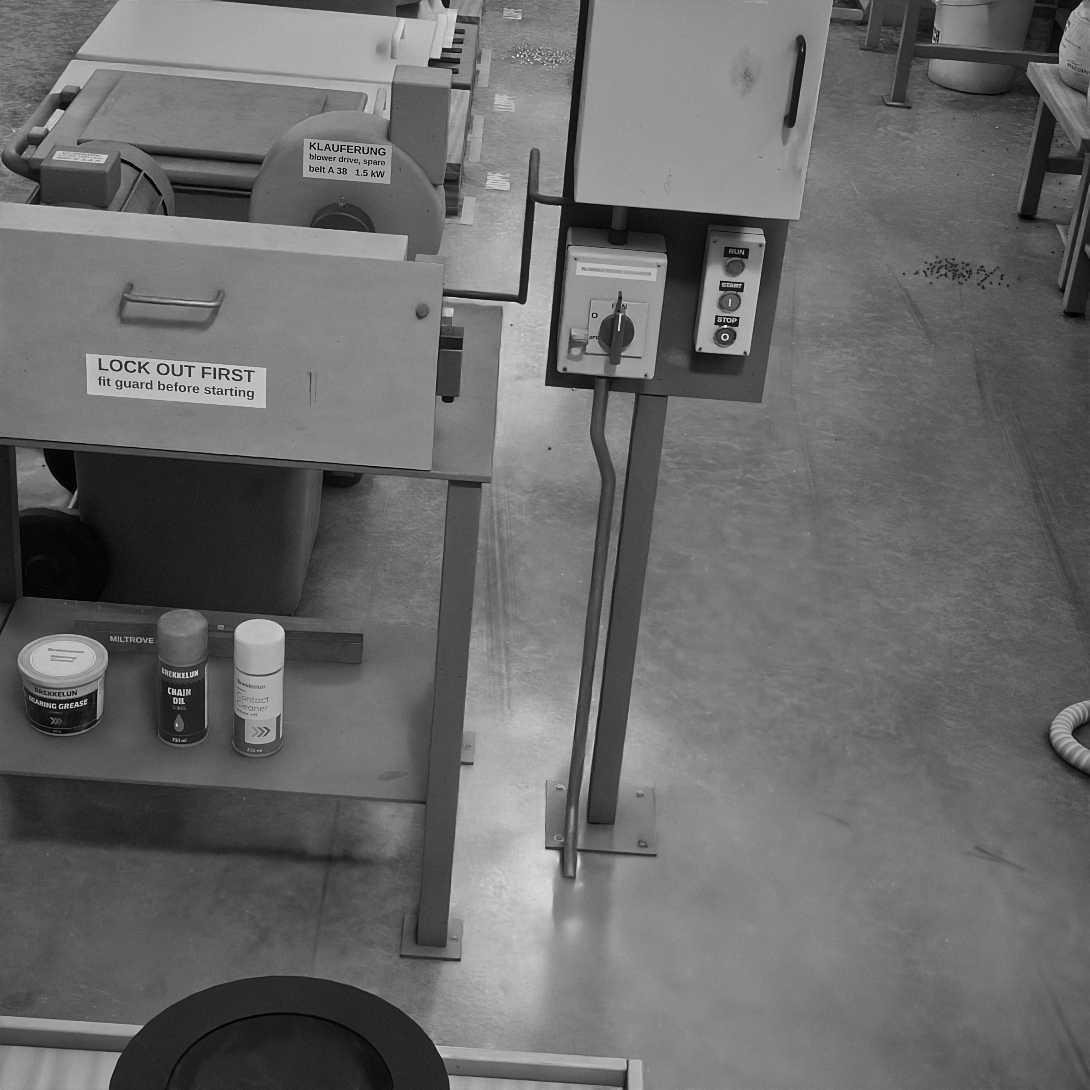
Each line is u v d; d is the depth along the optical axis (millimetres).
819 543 3748
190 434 2300
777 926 2791
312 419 2289
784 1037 2601
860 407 4278
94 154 2391
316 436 2300
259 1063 1517
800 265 4961
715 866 2894
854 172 5607
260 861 2819
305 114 3127
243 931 2690
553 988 2645
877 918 2824
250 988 1518
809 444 4104
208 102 3138
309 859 2831
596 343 2462
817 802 3048
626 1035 2580
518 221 5060
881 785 3100
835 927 2799
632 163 2299
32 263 2199
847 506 3884
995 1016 2669
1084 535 3863
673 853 2912
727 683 3311
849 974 2717
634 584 2745
